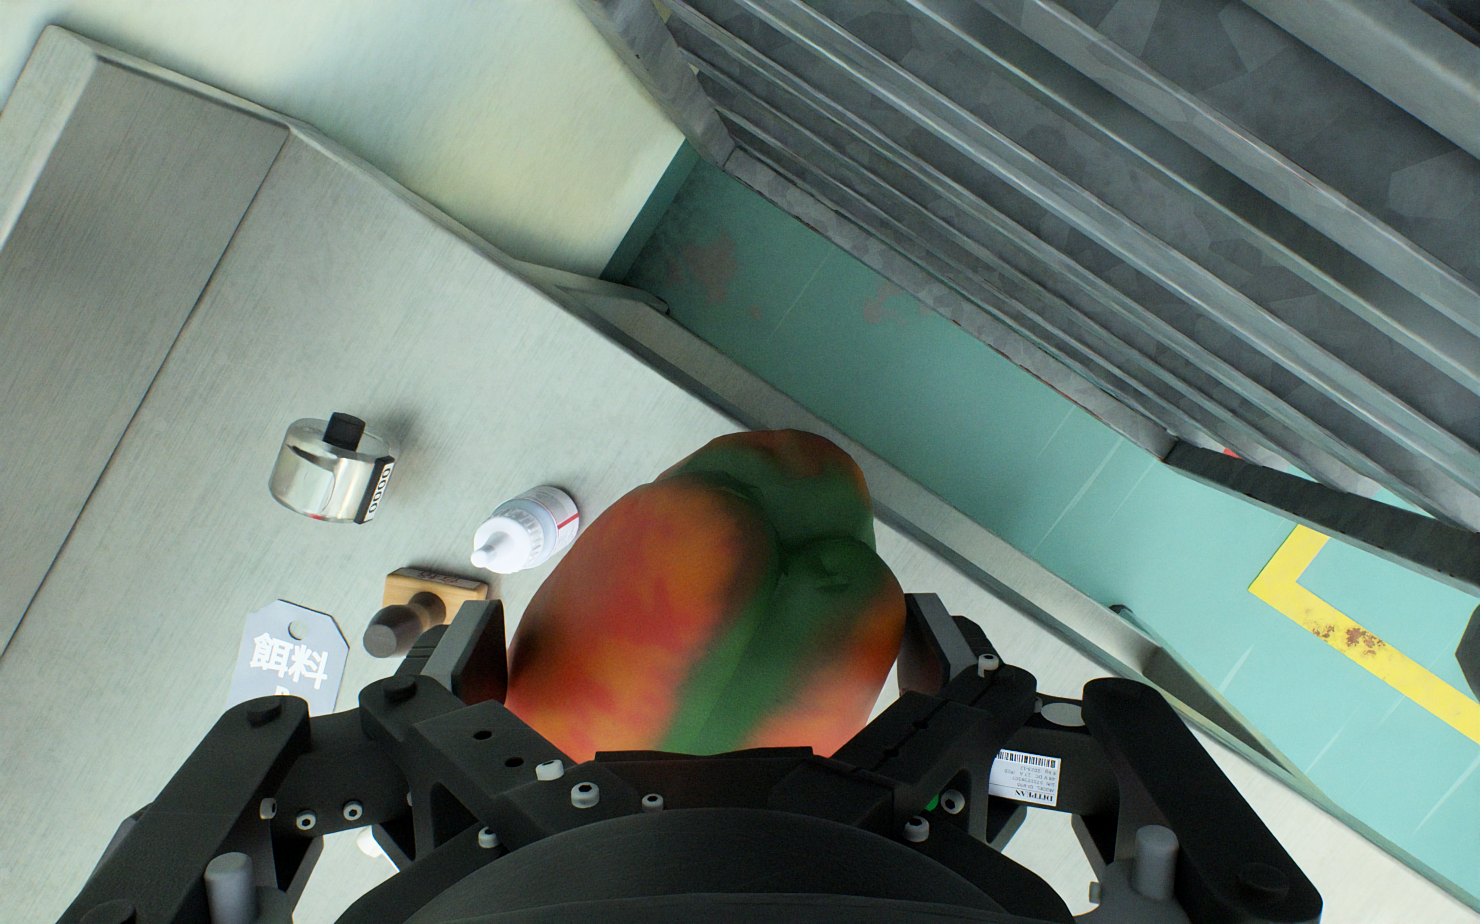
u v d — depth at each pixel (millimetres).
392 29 513
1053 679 455
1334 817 455
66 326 394
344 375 461
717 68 738
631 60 687
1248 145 274
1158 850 124
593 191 964
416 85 566
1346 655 1284
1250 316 436
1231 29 292
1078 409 1270
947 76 442
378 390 461
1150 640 1101
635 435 454
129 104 355
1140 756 144
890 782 123
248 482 471
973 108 443
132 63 351
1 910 512
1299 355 446
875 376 1284
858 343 1280
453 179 679
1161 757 143
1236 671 1299
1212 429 891
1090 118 366
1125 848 143
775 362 1291
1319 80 292
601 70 798
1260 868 117
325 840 493
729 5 588
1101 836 158
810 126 738
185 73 405
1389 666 1281
